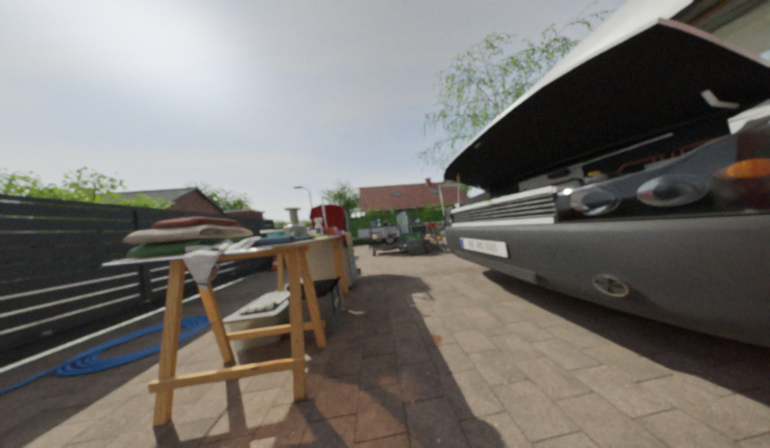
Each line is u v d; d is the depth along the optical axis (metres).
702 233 0.444
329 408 0.595
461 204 2.098
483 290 1.456
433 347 0.841
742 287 0.409
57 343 1.121
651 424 0.471
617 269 0.579
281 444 0.504
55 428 0.614
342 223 2.348
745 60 0.537
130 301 1.485
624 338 0.786
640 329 0.833
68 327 1.154
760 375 0.572
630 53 0.592
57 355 1.074
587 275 0.655
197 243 0.650
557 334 0.851
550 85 0.755
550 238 0.761
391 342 0.906
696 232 0.451
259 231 3.279
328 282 1.354
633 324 0.872
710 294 0.442
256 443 0.512
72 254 1.240
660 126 0.816
